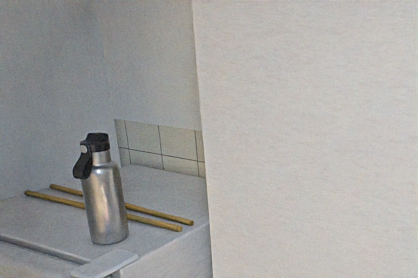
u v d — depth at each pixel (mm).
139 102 1361
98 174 833
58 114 1263
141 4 1242
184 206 1097
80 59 1298
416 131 669
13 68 1148
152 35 1258
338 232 789
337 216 779
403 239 735
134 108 1378
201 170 1335
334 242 799
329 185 767
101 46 1353
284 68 736
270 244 869
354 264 794
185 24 1197
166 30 1231
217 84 807
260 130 796
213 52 789
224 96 808
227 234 913
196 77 1235
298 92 738
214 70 800
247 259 909
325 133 739
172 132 1339
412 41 632
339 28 674
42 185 1255
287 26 711
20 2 1147
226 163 856
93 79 1345
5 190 1173
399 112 672
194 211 1067
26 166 1208
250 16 735
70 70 1276
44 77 1214
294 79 734
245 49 758
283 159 793
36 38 1185
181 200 1138
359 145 718
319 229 805
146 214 1042
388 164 705
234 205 880
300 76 727
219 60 789
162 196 1163
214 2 757
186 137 1321
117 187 868
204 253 1012
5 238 925
